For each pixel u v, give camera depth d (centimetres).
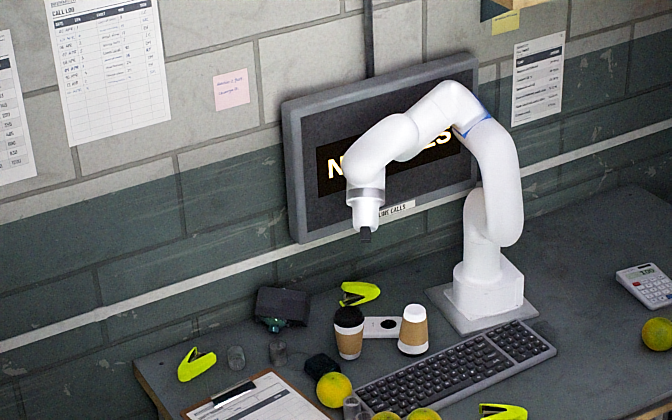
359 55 256.0
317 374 250.0
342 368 254.6
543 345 255.3
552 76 286.6
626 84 300.6
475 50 271.4
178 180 246.7
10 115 222.2
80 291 246.3
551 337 260.9
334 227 259.6
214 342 264.4
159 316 259.0
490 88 278.5
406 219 282.9
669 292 270.9
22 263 236.8
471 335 262.7
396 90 251.9
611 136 305.9
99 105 230.4
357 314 252.9
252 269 266.2
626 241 292.7
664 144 317.5
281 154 256.8
